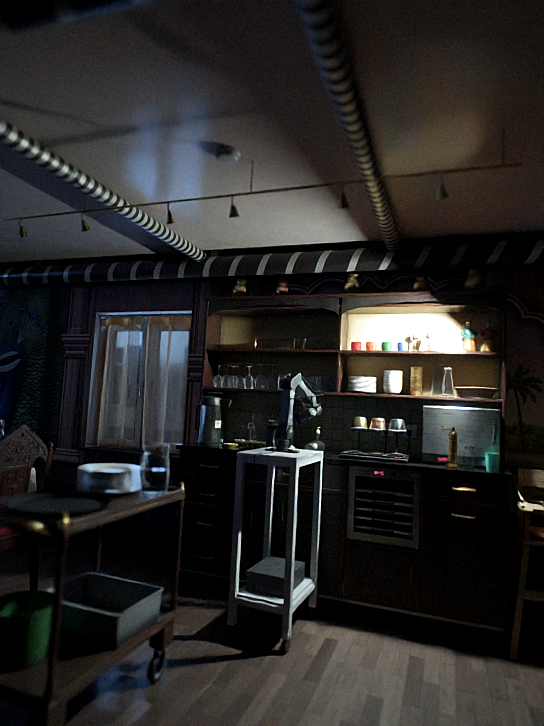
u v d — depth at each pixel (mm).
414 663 2309
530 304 3050
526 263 2907
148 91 1766
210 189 2558
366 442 3278
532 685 2172
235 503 2515
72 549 3732
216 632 2514
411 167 2217
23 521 1430
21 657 1633
